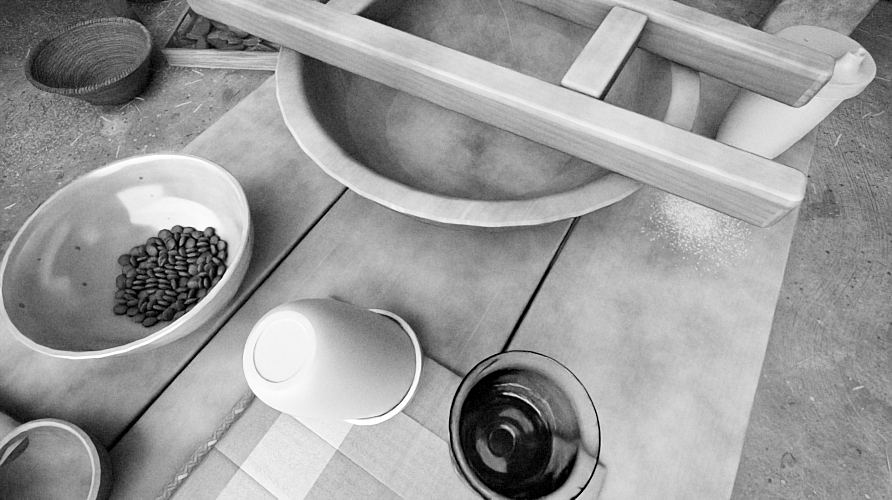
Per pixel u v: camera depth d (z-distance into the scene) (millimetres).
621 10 303
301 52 319
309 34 297
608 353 317
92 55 1323
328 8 302
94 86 1147
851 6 1133
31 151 1195
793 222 376
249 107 445
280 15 299
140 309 310
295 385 189
